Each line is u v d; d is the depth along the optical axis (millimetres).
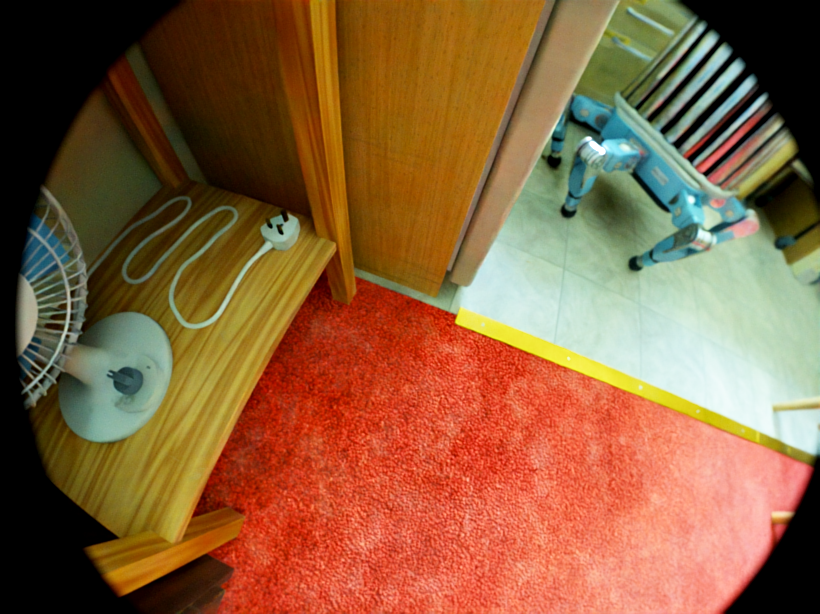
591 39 202
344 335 575
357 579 405
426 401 547
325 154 287
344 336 574
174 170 408
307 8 163
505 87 251
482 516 476
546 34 214
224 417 304
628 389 622
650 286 777
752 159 466
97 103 275
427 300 635
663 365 669
